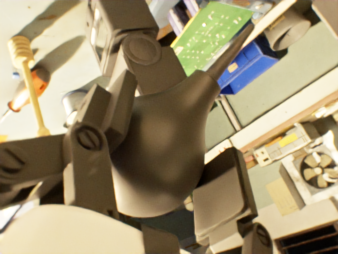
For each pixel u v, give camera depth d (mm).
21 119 410
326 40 2128
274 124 1707
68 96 401
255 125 1795
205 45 328
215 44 336
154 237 66
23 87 320
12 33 269
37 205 83
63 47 315
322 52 2153
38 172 71
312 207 2271
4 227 877
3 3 238
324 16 252
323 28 2137
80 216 58
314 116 1751
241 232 114
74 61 345
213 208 128
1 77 316
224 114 2814
